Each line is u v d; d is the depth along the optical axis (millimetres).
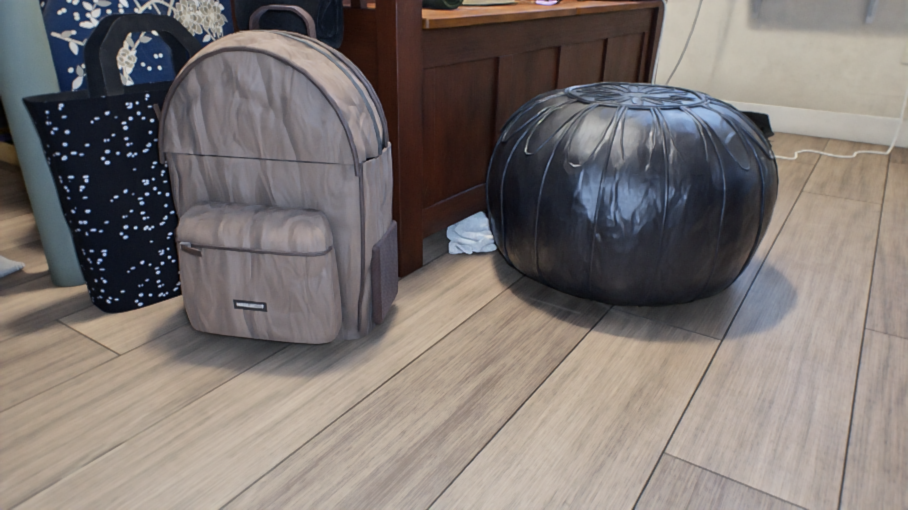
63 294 1099
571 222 970
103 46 927
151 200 1023
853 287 1163
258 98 826
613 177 940
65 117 910
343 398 842
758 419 814
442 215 1249
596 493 694
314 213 871
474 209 1339
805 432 793
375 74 1064
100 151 951
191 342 964
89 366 903
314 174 864
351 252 908
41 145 1023
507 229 1093
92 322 1014
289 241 846
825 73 2175
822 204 1583
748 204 966
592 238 966
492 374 896
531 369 909
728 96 2368
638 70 1889
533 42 1355
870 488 709
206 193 904
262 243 852
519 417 811
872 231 1419
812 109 2232
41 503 673
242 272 872
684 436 782
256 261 864
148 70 1193
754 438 781
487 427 792
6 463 727
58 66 1122
